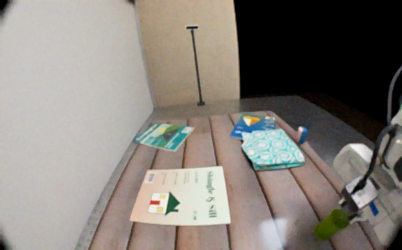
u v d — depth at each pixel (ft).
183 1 2.742
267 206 1.004
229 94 4.087
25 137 0.538
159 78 3.845
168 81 3.896
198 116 2.841
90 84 1.313
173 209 1.101
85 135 1.213
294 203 0.951
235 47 3.384
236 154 1.686
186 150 1.887
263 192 1.141
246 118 2.463
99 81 1.481
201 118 2.719
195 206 1.113
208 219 0.986
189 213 1.055
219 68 3.703
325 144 1.513
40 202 0.551
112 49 1.723
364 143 1.271
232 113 2.783
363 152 0.439
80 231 0.824
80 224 0.858
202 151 1.828
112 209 1.107
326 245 0.538
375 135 4.404
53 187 0.711
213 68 3.707
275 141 1.614
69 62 0.960
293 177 1.201
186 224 0.963
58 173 0.797
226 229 0.898
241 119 2.451
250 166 1.470
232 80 3.869
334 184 0.957
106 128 1.608
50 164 0.734
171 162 1.702
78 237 0.771
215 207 1.080
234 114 2.708
